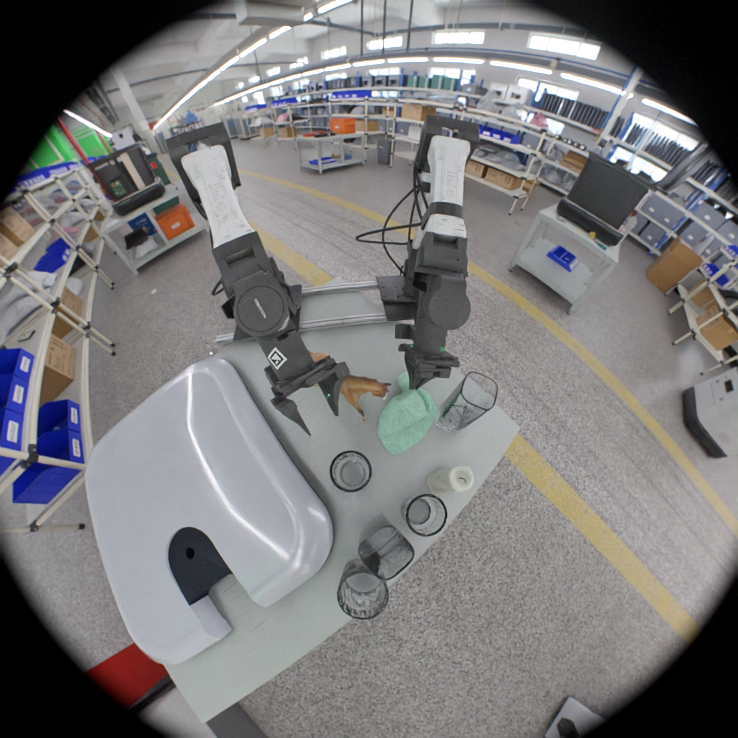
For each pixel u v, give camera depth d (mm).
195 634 221
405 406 443
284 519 338
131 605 220
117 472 328
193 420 401
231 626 276
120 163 993
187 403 418
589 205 1090
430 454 464
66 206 1116
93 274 1330
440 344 360
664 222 2382
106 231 1195
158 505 311
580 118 2355
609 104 2532
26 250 596
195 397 428
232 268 243
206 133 185
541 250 1826
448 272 300
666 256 1934
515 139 1828
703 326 1310
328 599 323
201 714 174
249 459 382
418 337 366
